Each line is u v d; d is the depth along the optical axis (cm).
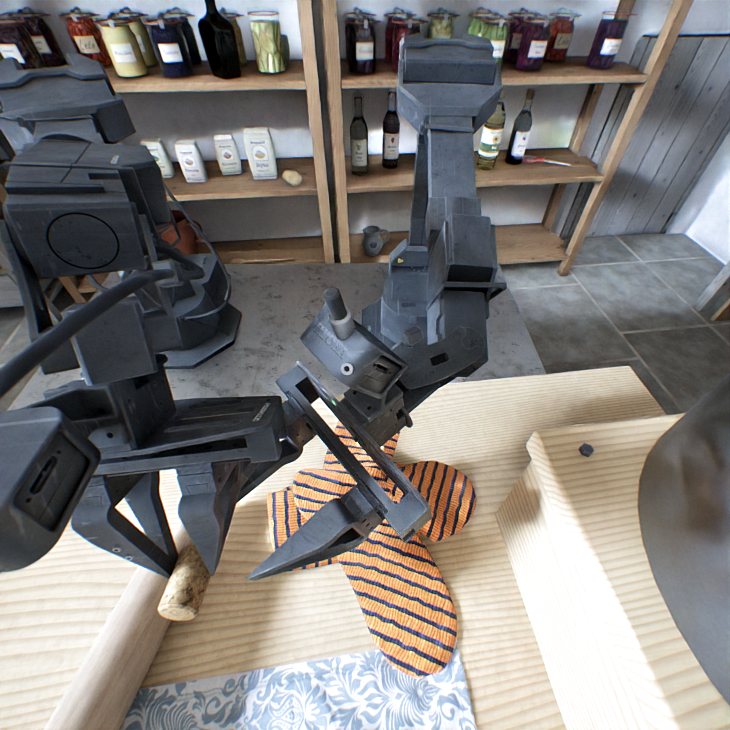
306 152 167.1
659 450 20.9
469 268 28.1
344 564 32.2
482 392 45.8
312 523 22.9
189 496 20.7
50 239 16.6
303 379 29.4
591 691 22.7
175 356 68.6
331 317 18.0
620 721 20.2
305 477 34.8
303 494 34.3
